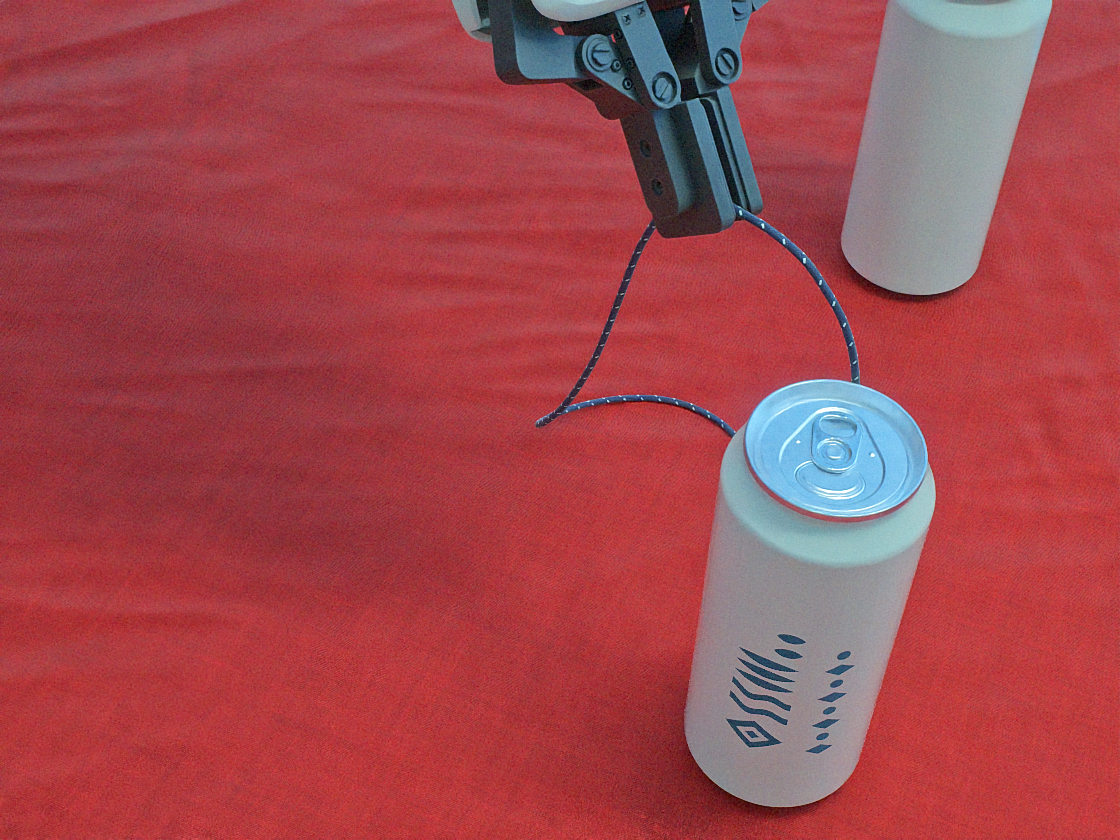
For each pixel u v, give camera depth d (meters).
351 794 0.608
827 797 0.612
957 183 0.731
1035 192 0.843
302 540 0.685
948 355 0.765
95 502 0.696
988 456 0.724
